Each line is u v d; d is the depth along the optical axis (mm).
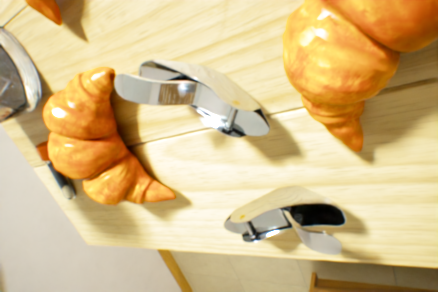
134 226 328
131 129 249
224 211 251
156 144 245
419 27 95
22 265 1213
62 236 1372
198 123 215
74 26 218
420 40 100
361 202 190
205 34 177
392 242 195
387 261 205
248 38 168
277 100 179
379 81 117
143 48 202
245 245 263
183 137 228
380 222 192
